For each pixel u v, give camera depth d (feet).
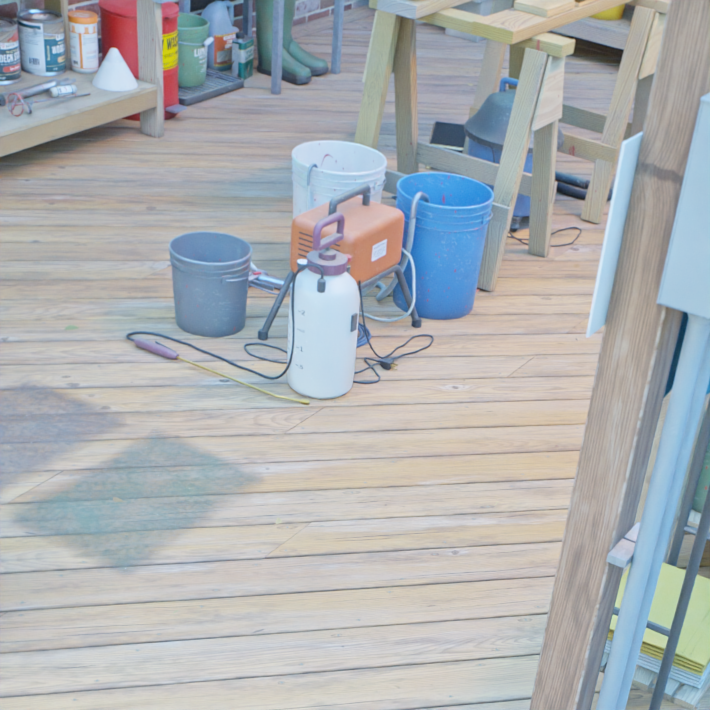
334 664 9.606
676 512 10.290
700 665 8.836
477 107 17.023
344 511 11.164
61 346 12.876
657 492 7.048
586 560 7.502
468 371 13.364
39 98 16.297
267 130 18.284
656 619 9.117
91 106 16.321
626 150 6.060
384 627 10.001
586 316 14.679
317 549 10.693
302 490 11.362
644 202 6.293
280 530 10.850
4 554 10.211
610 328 6.708
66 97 16.251
